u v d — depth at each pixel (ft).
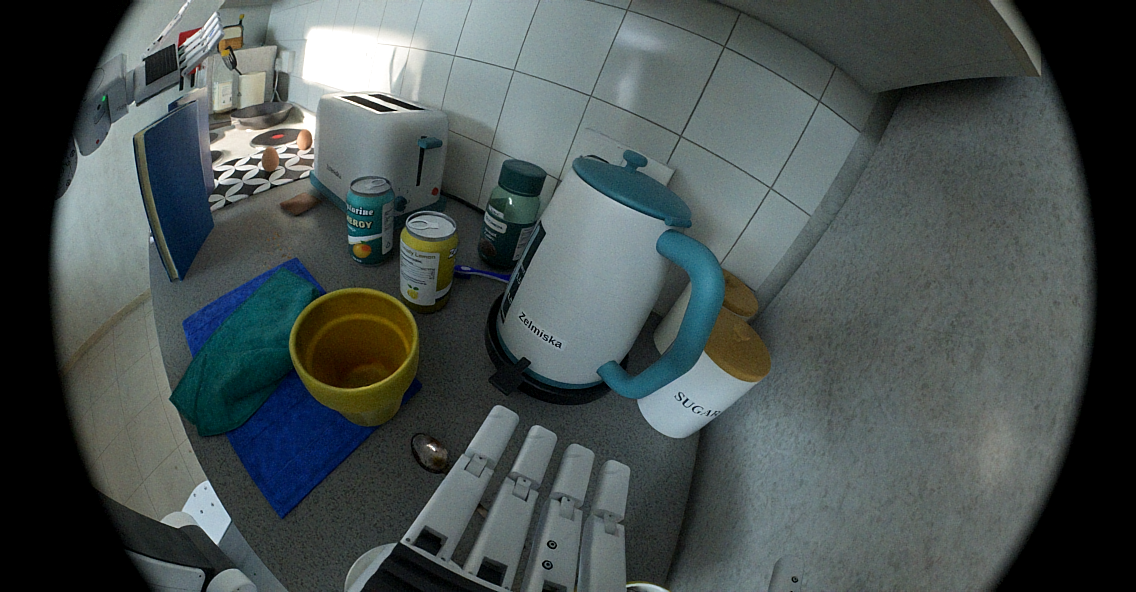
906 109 0.617
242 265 0.881
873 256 0.699
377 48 1.687
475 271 1.395
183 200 0.594
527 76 1.434
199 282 0.693
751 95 1.071
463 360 1.065
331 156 1.233
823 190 1.102
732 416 1.103
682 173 1.369
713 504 0.822
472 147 1.771
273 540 0.344
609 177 0.776
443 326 1.147
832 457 0.504
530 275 0.925
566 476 0.377
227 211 1.021
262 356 0.632
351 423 0.709
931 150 0.474
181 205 0.584
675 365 0.756
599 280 0.820
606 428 1.051
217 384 0.499
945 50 0.214
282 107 2.265
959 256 0.335
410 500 0.633
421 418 0.836
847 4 0.399
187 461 1.234
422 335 1.075
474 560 0.209
